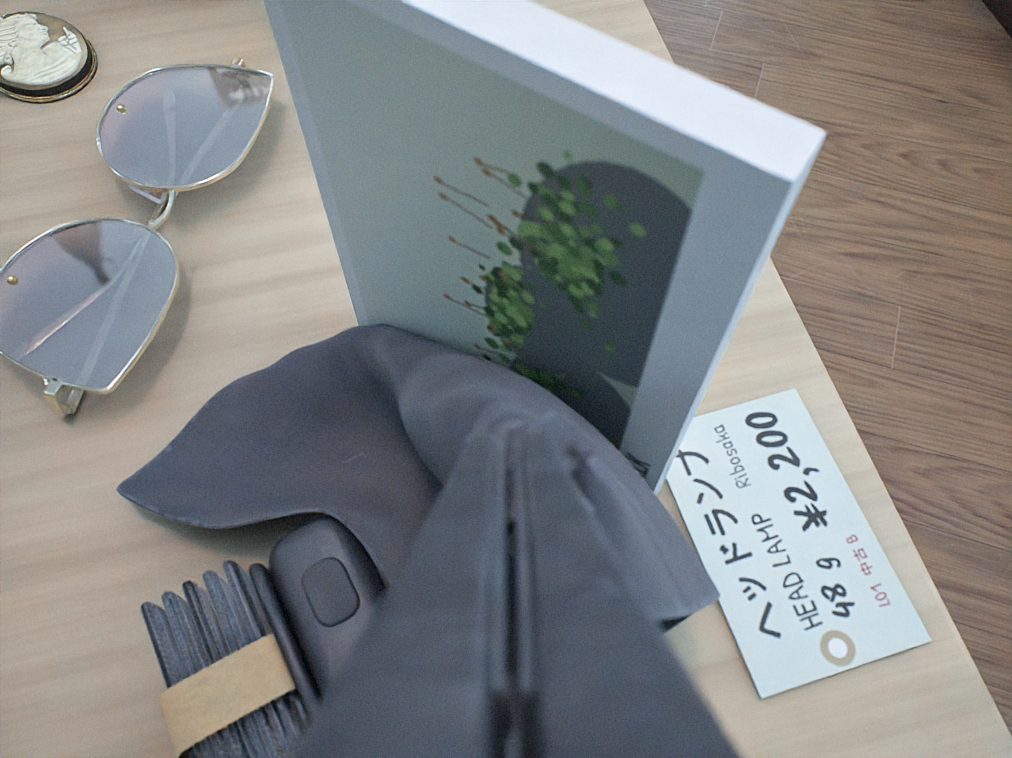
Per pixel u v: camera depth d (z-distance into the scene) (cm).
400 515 24.3
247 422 25.6
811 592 23.4
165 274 26.9
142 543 24.3
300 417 25.3
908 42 137.5
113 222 27.9
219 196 30.4
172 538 24.3
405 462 25.1
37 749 21.7
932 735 21.8
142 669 22.6
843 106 130.8
